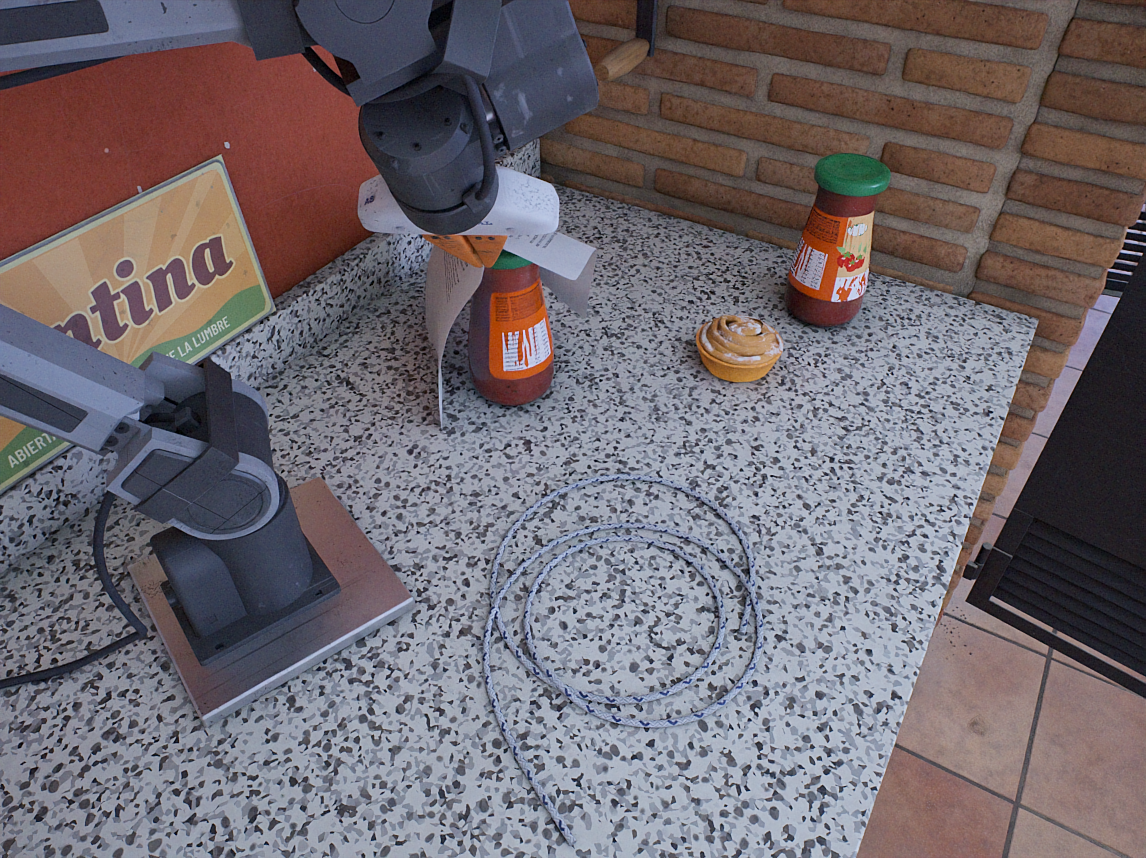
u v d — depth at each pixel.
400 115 0.418
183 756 0.523
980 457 0.714
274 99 0.716
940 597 0.609
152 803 0.502
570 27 0.405
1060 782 1.445
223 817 0.496
